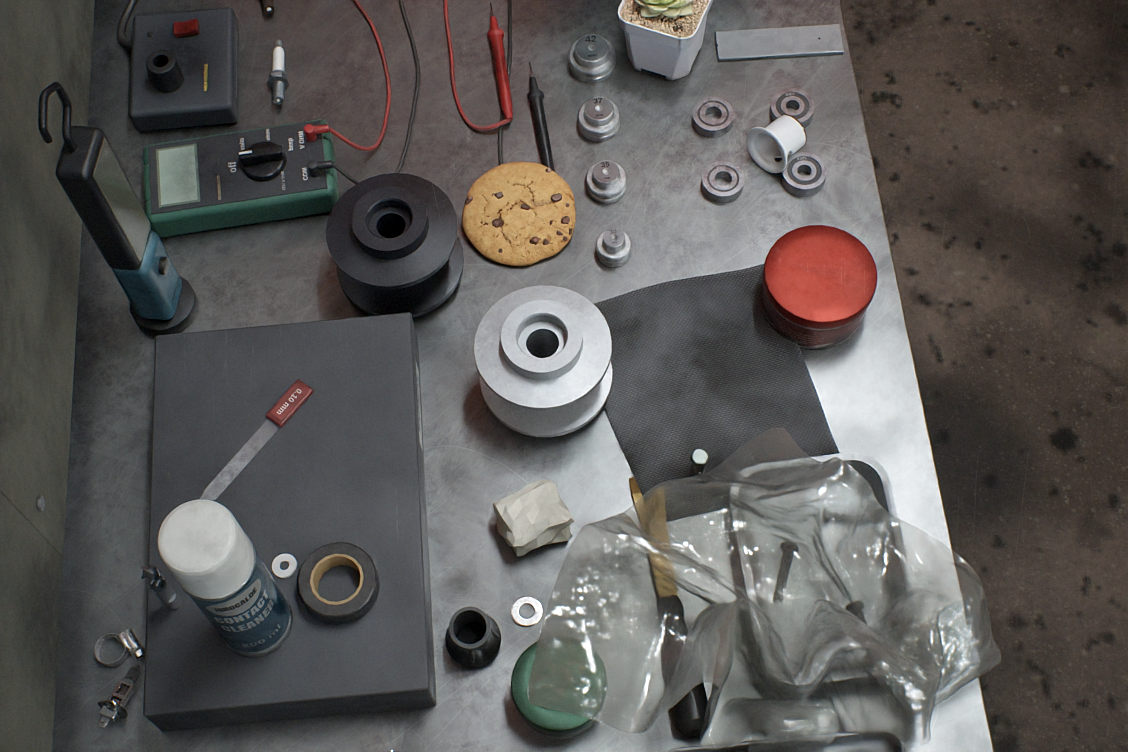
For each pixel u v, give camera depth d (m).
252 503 1.182
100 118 1.402
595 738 1.146
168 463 1.199
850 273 1.248
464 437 1.254
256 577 1.032
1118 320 2.282
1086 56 2.487
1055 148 2.414
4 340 1.105
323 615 1.123
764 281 1.250
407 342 1.237
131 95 1.376
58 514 1.187
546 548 1.211
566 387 1.193
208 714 1.126
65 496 1.208
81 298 1.322
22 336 1.143
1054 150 2.413
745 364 1.273
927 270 2.329
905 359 1.271
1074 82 2.466
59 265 1.246
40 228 1.207
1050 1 2.537
